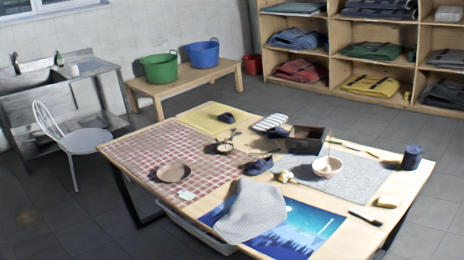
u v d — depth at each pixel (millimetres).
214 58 3654
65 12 3073
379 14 2771
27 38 2879
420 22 2440
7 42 2764
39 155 2400
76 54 3166
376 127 2502
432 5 2748
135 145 1551
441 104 2390
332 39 3218
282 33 3801
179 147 1500
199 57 3609
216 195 1090
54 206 1884
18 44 2827
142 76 3616
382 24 3210
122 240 1535
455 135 2025
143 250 1439
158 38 3765
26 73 2812
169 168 1310
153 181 1223
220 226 894
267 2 3939
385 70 3259
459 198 1321
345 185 1010
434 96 2632
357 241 700
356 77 3390
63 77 2681
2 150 2679
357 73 3542
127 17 3517
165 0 3805
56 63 3041
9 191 2038
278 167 1223
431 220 1231
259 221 891
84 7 3304
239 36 4575
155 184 1200
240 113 1803
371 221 770
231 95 3752
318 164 1152
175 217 1598
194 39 4087
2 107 2228
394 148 2117
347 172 1090
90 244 1489
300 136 1387
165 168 1306
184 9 3975
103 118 3104
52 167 2436
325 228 800
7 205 1850
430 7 2704
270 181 1136
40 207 1861
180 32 3952
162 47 3803
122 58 3494
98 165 2471
